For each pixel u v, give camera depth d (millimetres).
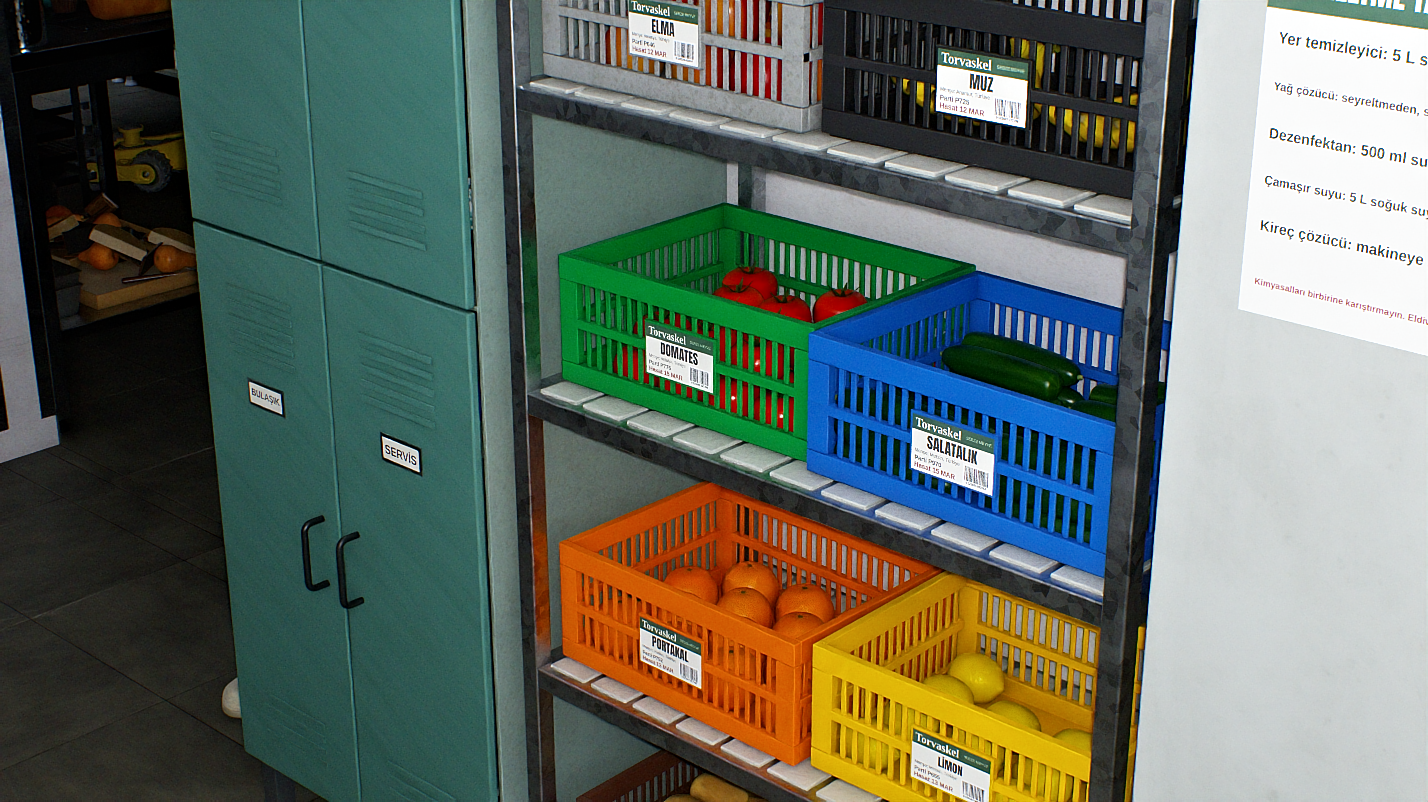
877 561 2843
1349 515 1726
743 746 2498
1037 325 2396
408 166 2552
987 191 1989
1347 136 1634
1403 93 1593
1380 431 1685
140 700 3643
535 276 2504
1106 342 2483
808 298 2651
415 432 2695
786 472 2309
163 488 4490
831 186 2713
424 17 2453
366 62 2553
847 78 2131
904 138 2096
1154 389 1933
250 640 3134
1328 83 1633
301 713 3084
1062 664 2524
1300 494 1753
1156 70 1816
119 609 3965
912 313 2354
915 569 2623
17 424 4627
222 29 2744
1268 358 1738
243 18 2705
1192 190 1743
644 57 2295
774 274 2677
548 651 2692
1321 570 1759
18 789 3377
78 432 4784
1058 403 2317
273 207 2777
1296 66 1647
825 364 2241
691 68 2257
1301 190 1674
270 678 3124
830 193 2718
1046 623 2667
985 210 1988
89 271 5045
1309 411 1725
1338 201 1655
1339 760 1799
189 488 4490
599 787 2813
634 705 2591
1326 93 1636
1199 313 1772
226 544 3105
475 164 2493
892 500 2225
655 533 2912
